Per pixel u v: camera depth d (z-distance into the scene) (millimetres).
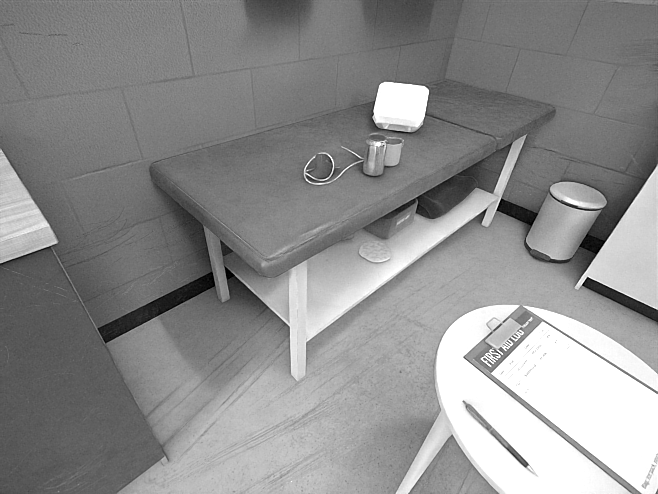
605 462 571
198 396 1269
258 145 1289
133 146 1147
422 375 1375
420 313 1620
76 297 627
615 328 1606
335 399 1283
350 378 1350
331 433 1190
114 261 1287
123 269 1327
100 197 1151
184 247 1470
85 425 777
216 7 1125
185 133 1246
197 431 1177
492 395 655
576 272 1895
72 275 1207
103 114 1049
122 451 899
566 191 1792
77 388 717
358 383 1336
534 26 1815
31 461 724
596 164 1861
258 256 834
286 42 1353
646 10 1523
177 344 1433
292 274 1013
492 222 2234
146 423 913
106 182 1142
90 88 998
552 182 2043
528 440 596
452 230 1765
